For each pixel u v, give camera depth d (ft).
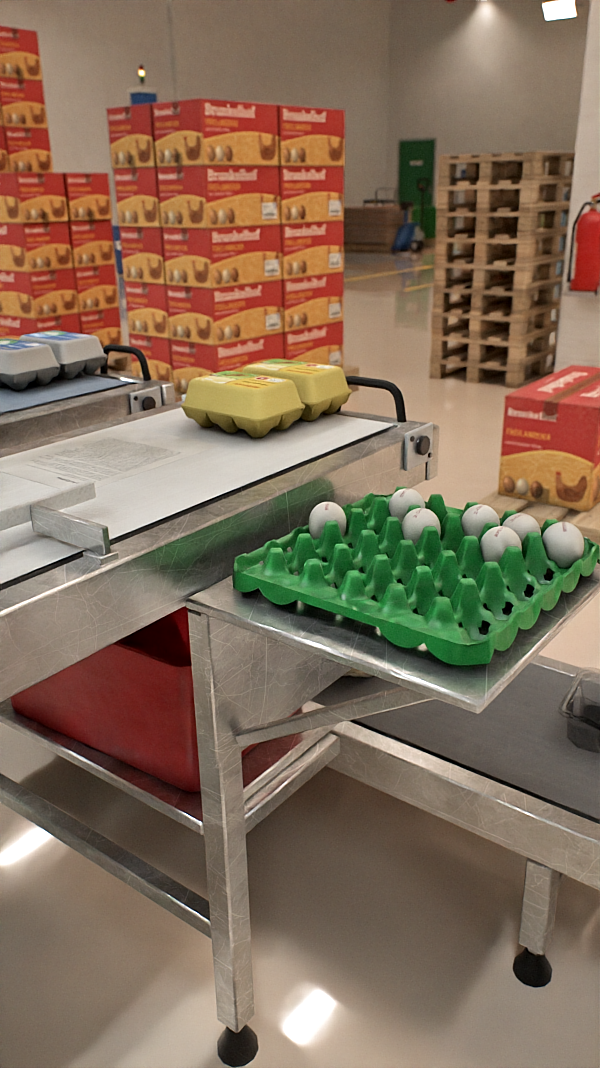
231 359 14.533
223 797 3.435
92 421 4.661
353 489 3.594
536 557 2.915
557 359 17.070
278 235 14.686
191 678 3.526
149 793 3.766
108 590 2.602
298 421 4.109
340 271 16.118
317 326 15.996
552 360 18.764
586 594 2.849
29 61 18.014
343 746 4.683
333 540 3.046
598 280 15.771
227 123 13.281
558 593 2.731
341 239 15.923
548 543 2.911
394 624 2.495
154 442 3.804
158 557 2.745
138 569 2.685
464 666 2.435
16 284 17.447
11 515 2.722
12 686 2.392
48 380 4.940
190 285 14.119
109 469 3.446
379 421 4.183
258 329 14.846
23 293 17.401
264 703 3.319
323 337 16.197
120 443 3.798
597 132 15.376
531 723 4.713
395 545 3.073
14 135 18.097
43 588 2.447
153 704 3.677
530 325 18.332
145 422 4.139
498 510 9.423
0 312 18.064
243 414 3.756
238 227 13.958
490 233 16.538
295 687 3.473
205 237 13.577
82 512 2.992
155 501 3.086
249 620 2.719
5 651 2.347
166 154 13.574
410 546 2.861
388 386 4.114
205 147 13.070
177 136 13.306
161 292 14.632
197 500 3.088
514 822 4.128
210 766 3.412
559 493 9.361
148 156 13.850
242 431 3.957
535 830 4.066
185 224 13.765
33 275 17.184
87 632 2.571
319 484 3.385
